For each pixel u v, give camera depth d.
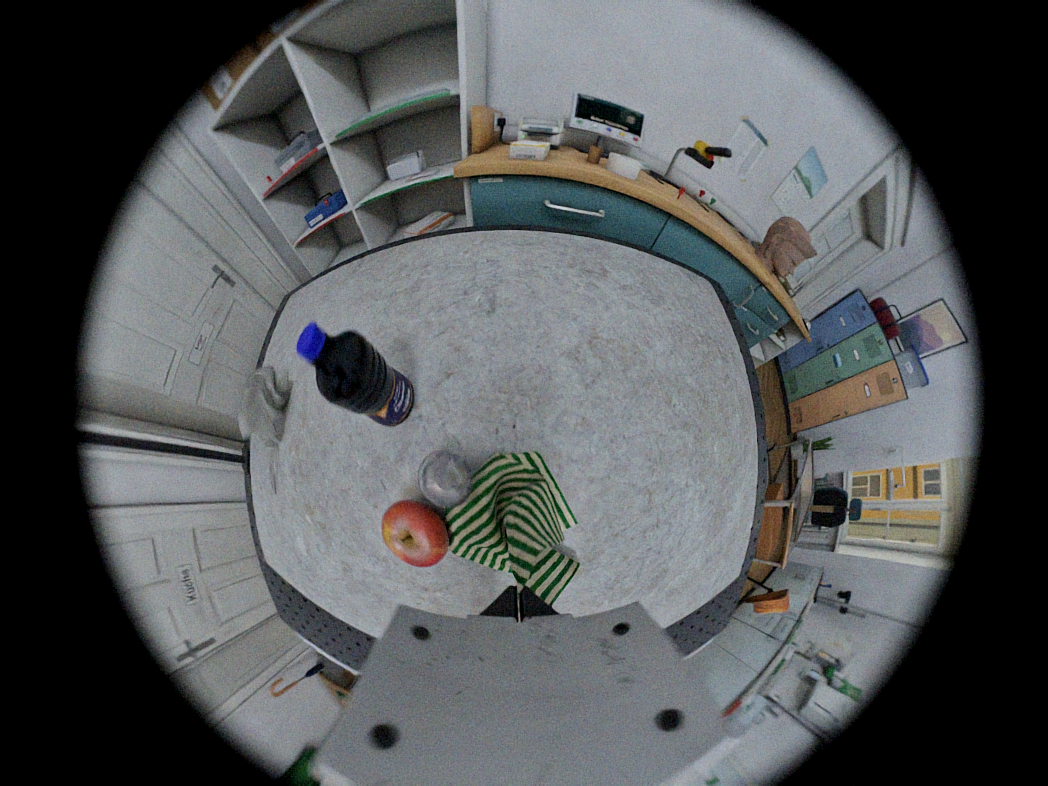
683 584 0.195
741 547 0.209
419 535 0.153
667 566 0.207
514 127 0.293
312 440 0.209
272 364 0.224
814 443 0.716
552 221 0.403
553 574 0.147
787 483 0.677
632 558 0.212
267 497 0.150
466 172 0.236
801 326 0.348
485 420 0.243
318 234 0.456
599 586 0.199
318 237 0.470
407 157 0.316
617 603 0.190
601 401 0.260
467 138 0.242
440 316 0.272
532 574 0.129
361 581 0.162
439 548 0.157
